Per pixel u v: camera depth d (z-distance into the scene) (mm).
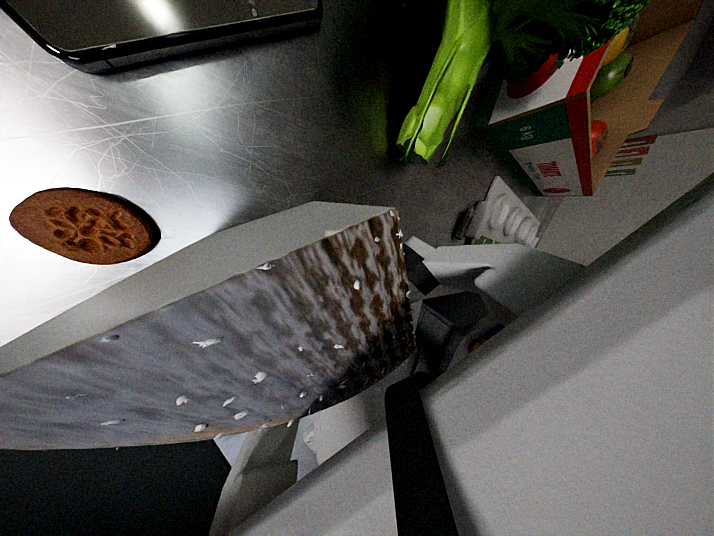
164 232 98
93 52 65
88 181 79
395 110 146
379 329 56
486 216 269
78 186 78
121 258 89
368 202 165
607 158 331
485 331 640
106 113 75
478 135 218
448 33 98
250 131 102
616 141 322
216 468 1248
